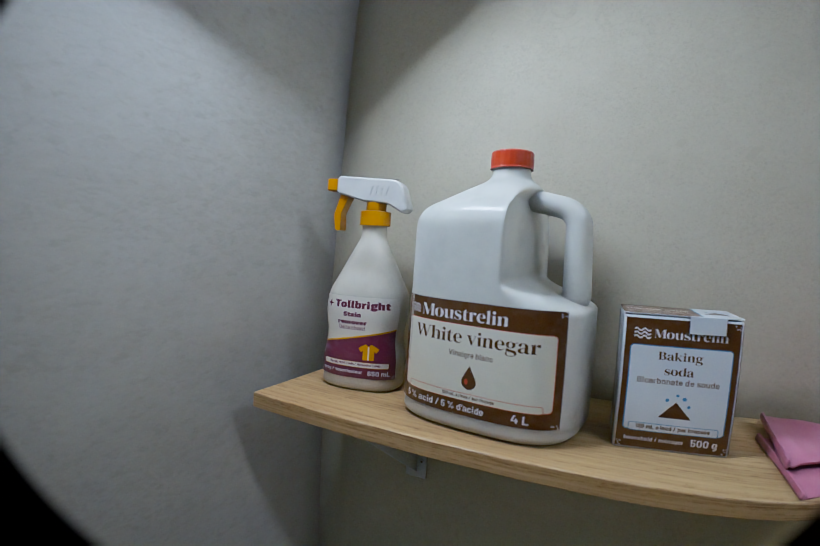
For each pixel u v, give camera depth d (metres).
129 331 0.352
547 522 0.462
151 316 0.371
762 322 0.397
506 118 0.522
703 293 0.422
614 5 0.478
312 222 0.564
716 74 0.430
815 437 0.307
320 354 0.589
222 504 0.435
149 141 0.363
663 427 0.325
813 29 0.391
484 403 0.346
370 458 0.561
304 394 0.422
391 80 0.593
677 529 0.406
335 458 0.583
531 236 0.402
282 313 0.522
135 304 0.357
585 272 0.370
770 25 0.409
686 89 0.442
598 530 0.438
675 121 0.445
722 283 0.415
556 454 0.320
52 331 0.294
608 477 0.284
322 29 0.560
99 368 0.327
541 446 0.334
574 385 0.340
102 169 0.327
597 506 0.442
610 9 0.480
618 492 0.278
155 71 0.361
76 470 0.299
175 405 0.391
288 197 0.523
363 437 0.362
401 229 0.568
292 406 0.396
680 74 0.445
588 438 0.350
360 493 0.563
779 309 0.392
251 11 0.452
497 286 0.349
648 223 0.449
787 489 0.250
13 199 0.268
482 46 0.542
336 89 0.595
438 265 0.380
